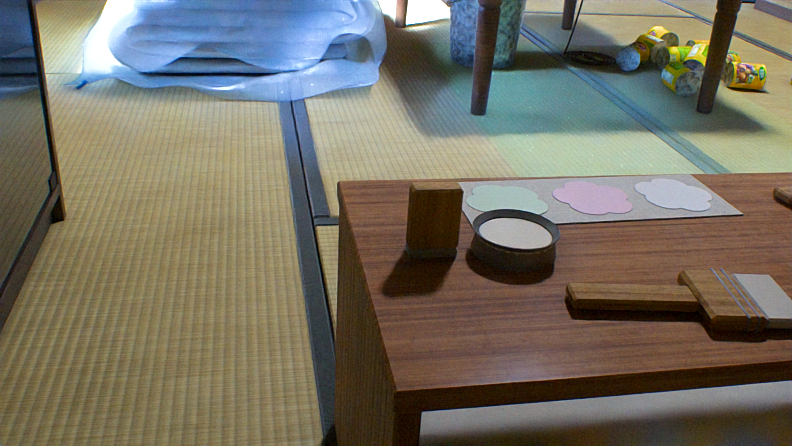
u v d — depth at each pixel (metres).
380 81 2.145
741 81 2.270
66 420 0.876
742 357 0.534
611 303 0.572
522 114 1.959
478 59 1.861
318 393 0.949
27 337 1.010
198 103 1.891
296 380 0.966
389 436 0.516
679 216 0.733
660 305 0.574
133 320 1.060
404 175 1.565
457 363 0.511
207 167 1.544
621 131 1.889
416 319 0.554
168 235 1.283
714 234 0.706
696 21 3.211
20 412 0.882
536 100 2.073
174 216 1.345
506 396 0.498
